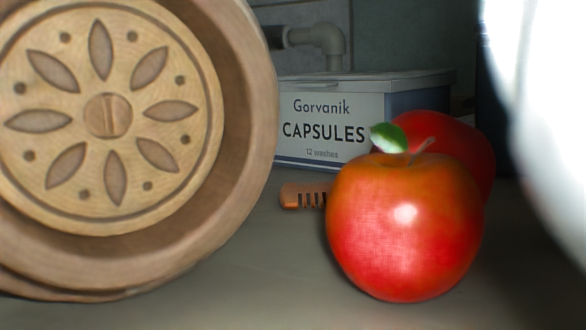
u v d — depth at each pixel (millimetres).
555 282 239
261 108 222
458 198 203
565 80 58
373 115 438
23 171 211
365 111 443
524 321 207
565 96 59
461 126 264
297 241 305
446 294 232
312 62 736
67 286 199
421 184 201
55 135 215
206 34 226
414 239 199
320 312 220
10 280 218
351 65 705
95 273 202
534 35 63
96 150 222
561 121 60
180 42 233
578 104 57
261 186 228
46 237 204
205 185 245
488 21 74
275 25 732
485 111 438
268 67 221
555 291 231
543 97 62
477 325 205
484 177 262
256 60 218
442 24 632
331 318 214
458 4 617
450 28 627
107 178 228
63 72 215
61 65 214
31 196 216
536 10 62
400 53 669
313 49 732
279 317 217
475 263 264
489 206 358
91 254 205
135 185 231
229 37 212
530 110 65
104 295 236
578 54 57
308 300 231
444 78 477
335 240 216
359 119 448
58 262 195
